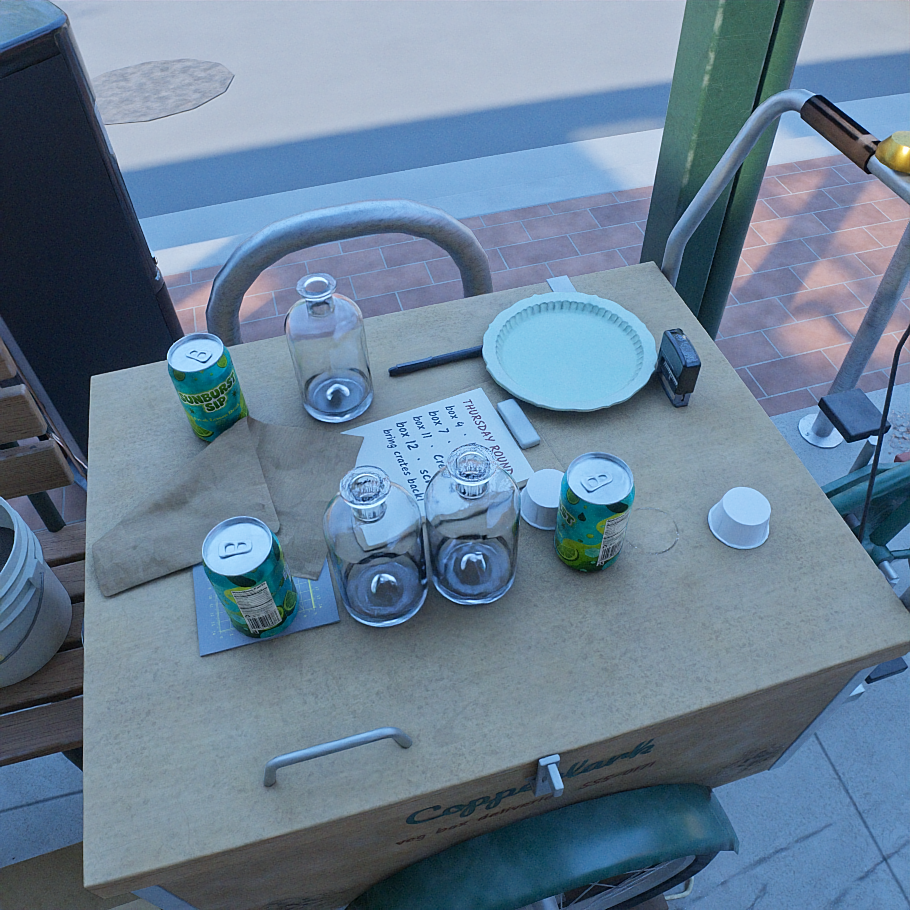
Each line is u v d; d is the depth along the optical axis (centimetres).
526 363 93.7
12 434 100.8
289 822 61.7
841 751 137.0
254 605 66.6
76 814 133.2
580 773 77.2
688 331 98.1
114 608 74.6
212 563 64.5
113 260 133.1
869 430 124.0
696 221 99.8
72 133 116.3
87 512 82.2
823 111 82.4
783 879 123.9
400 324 100.2
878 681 145.2
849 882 123.1
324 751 61.5
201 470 82.5
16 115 108.4
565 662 70.1
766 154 114.7
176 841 60.9
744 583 74.7
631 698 67.7
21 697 99.5
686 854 84.9
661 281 104.7
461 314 101.2
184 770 64.5
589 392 90.3
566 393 90.3
